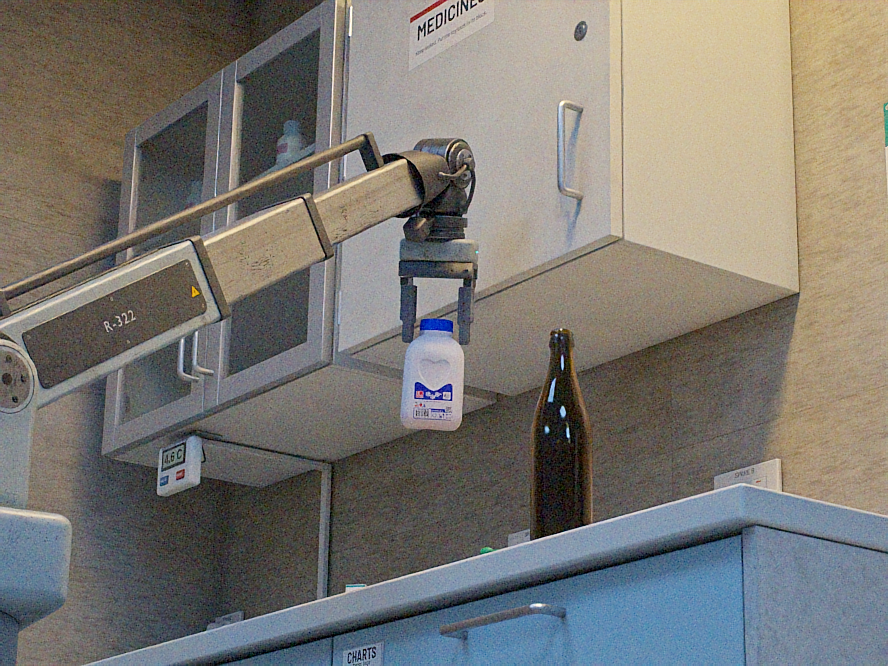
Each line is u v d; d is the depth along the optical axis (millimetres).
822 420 2681
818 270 2743
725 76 2778
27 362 2004
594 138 2651
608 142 2626
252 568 3743
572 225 2650
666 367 2948
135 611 3707
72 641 3621
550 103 2743
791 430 2723
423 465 3379
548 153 2723
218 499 3865
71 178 3847
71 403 3733
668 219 2648
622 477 2975
